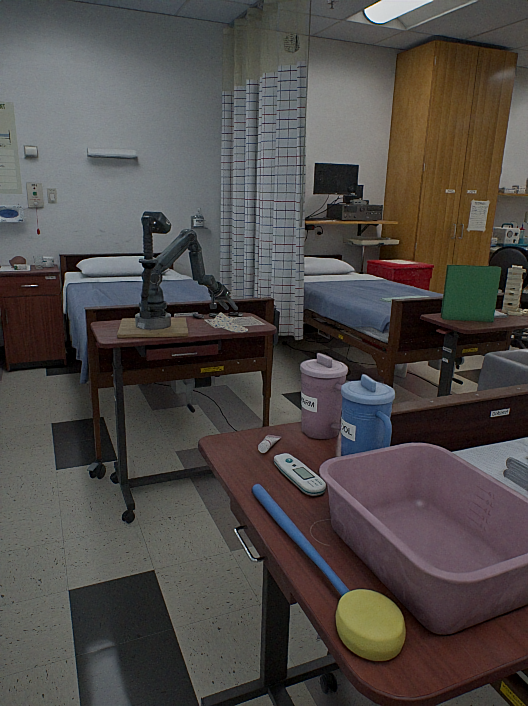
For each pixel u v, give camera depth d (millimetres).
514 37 4601
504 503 854
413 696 626
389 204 5364
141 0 3933
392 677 650
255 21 3974
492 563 854
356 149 5173
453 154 4935
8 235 4235
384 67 5053
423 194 4930
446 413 1487
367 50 4944
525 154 5969
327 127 5000
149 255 1791
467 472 924
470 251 5320
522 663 684
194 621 1786
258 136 3984
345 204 4908
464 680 650
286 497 1029
